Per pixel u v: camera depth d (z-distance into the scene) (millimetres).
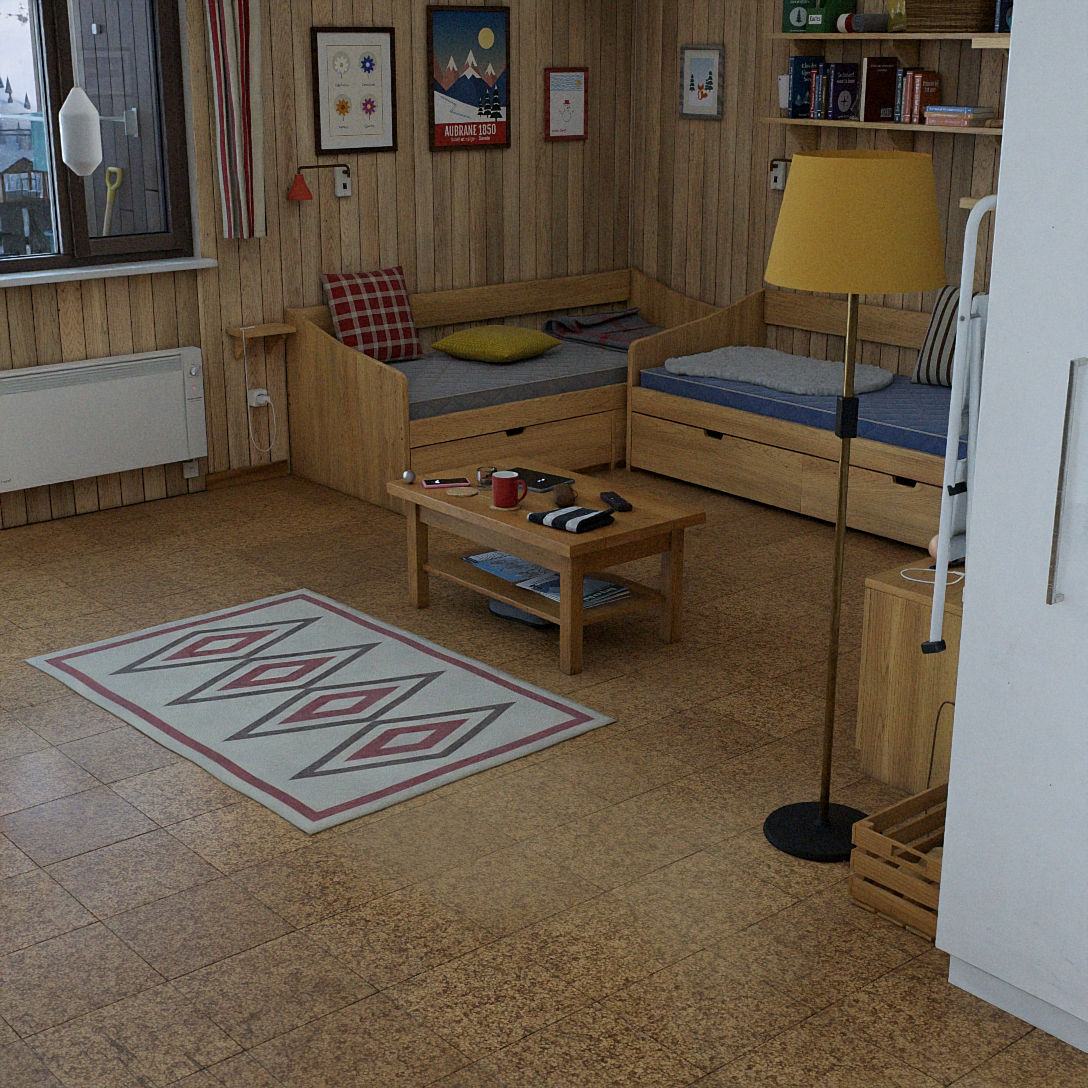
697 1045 3004
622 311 7748
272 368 6757
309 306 6797
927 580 3961
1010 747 2907
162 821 3859
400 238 7026
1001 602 2862
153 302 6342
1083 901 2850
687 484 6790
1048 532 2761
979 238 6403
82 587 5503
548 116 7378
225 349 6593
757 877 3608
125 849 3726
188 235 6403
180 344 6456
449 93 7006
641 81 7661
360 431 6457
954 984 3196
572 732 4345
